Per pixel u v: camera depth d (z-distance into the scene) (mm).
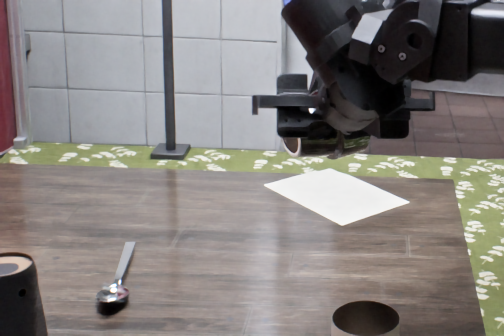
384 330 984
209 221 1302
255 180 1473
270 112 2305
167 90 1535
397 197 1436
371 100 680
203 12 2219
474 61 635
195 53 2248
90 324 1008
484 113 4405
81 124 2284
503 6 643
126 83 2260
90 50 2229
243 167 1537
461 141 3945
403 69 647
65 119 2278
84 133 2292
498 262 1233
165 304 1061
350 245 1251
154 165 1521
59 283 1095
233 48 2250
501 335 1044
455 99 4628
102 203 1342
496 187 1516
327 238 1269
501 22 620
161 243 1221
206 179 1464
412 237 1290
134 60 2244
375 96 689
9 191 1366
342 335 916
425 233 1306
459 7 628
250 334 1007
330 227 1307
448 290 1138
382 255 1226
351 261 1202
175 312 1044
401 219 1351
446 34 634
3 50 1510
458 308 1094
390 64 650
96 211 1312
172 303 1064
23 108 1560
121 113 2282
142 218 1298
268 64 2267
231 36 2240
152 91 2270
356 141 898
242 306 1067
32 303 883
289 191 1433
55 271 1125
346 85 677
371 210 1377
